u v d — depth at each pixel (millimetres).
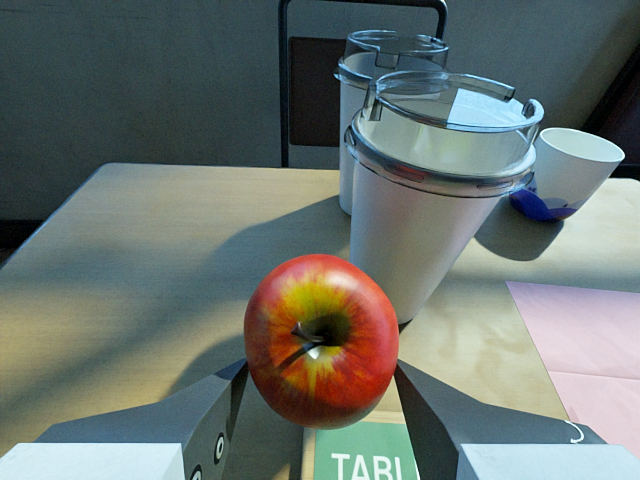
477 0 701
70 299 230
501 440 71
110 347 204
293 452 167
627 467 62
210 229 295
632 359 218
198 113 866
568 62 800
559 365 212
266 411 181
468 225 147
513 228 322
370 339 101
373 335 102
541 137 300
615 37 762
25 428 168
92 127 885
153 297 235
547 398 195
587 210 354
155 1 685
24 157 946
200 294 239
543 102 873
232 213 315
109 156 953
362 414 101
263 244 284
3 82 794
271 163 988
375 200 151
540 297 255
